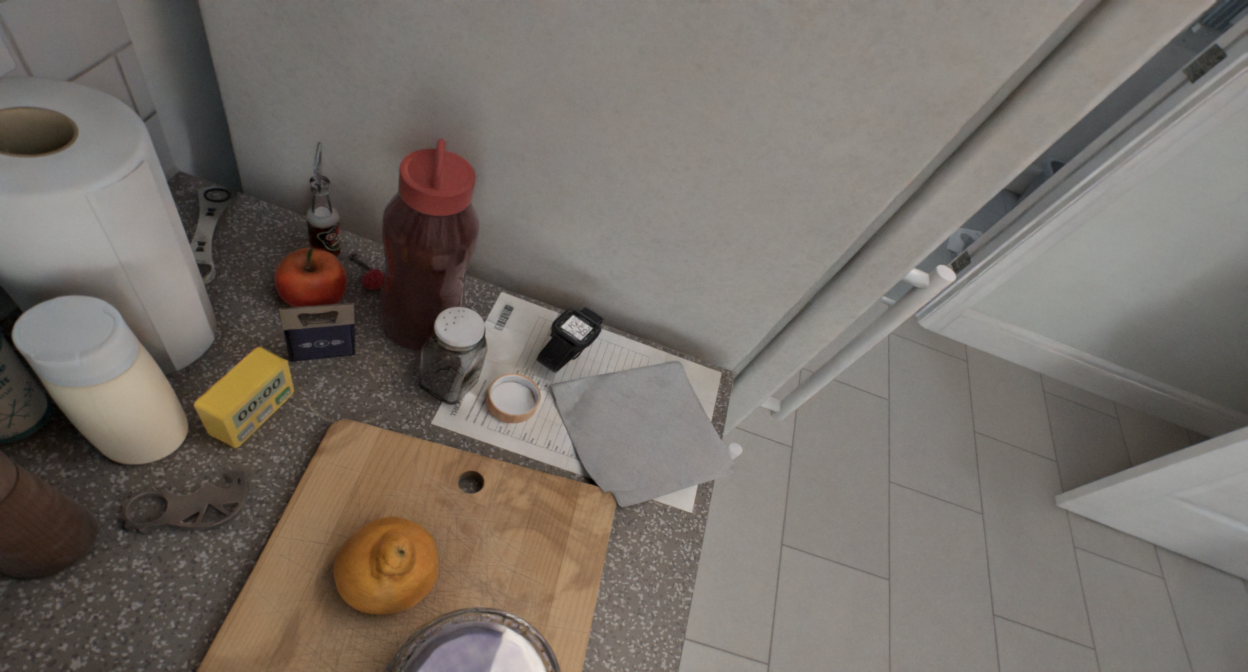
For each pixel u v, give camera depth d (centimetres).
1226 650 185.8
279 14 52.8
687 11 45.3
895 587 166.2
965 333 225.1
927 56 44.1
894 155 50.6
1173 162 163.4
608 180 59.0
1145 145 161.5
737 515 164.8
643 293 70.4
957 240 264.4
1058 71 43.2
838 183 53.8
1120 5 39.5
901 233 56.4
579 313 64.8
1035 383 228.5
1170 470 170.7
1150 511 187.2
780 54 46.3
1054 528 193.0
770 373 76.7
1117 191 171.1
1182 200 170.8
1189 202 170.9
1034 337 220.0
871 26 43.4
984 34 42.3
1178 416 234.5
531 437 61.3
